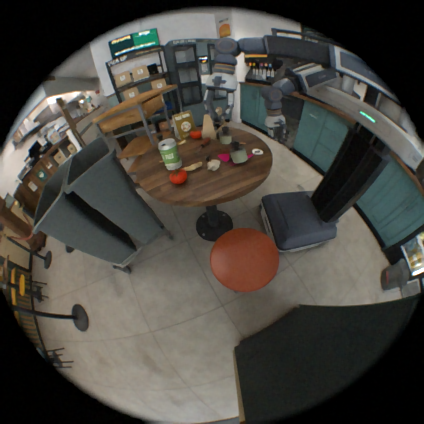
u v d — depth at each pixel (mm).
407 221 444
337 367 100
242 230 674
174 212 1307
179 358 648
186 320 822
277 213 924
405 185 398
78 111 3222
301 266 951
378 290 633
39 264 1036
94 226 566
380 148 265
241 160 459
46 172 1371
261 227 1160
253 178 452
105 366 488
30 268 938
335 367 105
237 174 466
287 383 152
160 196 442
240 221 1206
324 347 224
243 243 642
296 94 994
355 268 838
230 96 298
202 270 1016
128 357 608
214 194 427
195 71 1324
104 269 1041
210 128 557
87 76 1518
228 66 211
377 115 124
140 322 804
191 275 1000
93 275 1006
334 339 226
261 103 1575
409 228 420
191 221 1242
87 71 1158
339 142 929
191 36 769
